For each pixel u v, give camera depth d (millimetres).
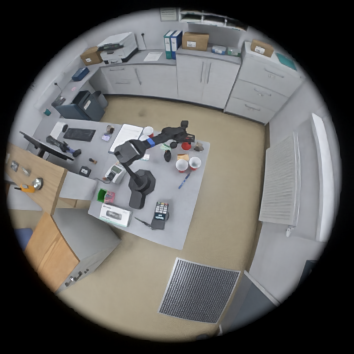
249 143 1707
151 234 802
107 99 2163
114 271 1374
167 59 1303
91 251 929
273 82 1046
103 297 1261
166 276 1332
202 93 1633
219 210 1504
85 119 1204
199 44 1018
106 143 1013
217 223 1465
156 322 1132
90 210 871
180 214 825
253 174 1585
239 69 1123
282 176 1076
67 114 1131
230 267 1302
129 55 1332
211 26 933
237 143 1718
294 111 1058
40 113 1199
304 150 886
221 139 1750
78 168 974
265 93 1236
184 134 664
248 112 1660
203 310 1154
